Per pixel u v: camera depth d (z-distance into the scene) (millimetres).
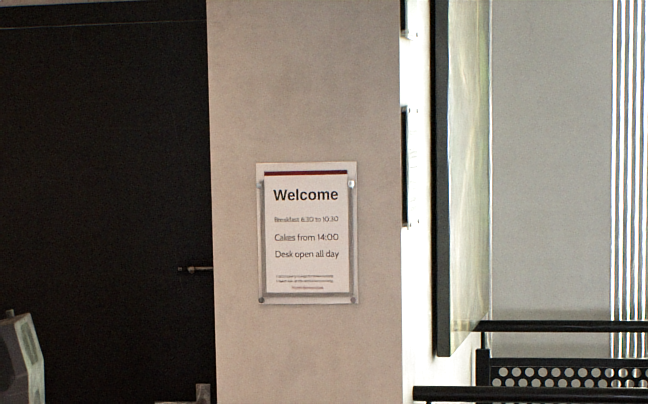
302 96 4085
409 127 4063
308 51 4064
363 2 4014
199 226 4600
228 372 4242
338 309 4148
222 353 4238
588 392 4214
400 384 4141
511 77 6100
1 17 4640
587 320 5676
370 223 4095
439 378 4888
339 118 4072
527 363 5739
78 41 4598
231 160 4153
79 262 4699
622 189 6177
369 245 4104
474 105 5250
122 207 4644
